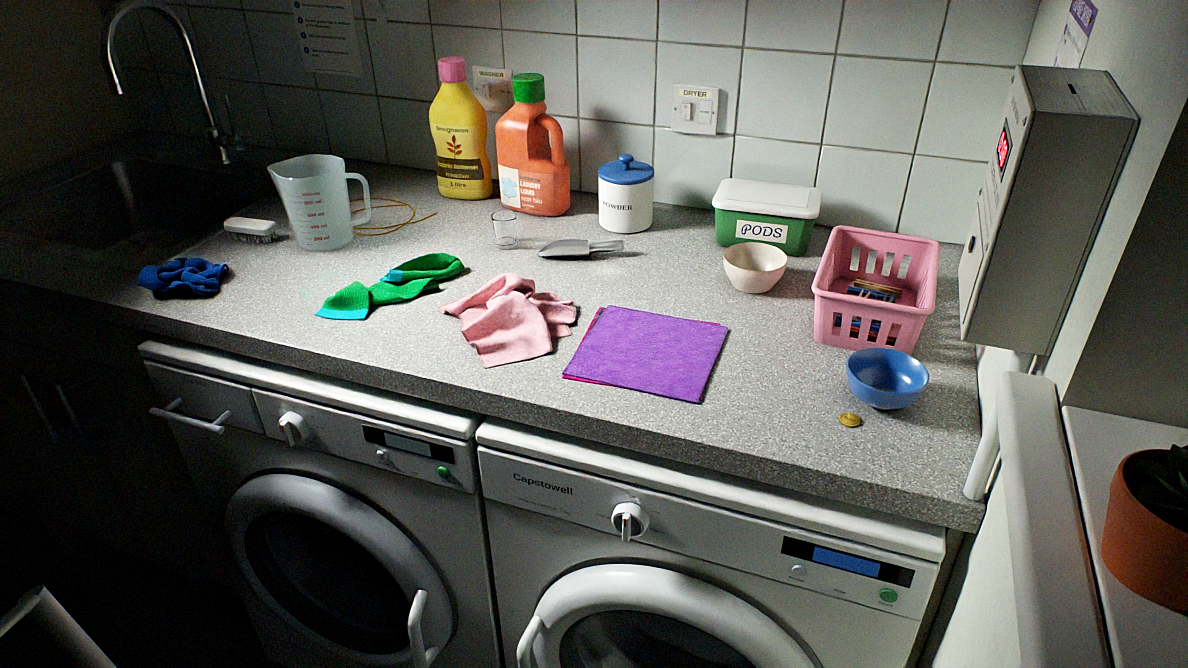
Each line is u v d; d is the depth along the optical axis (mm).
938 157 1280
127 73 1830
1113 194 609
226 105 1623
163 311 1183
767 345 1088
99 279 1270
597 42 1383
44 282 1263
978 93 1207
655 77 1380
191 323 1156
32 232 1579
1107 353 601
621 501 992
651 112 1415
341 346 1097
